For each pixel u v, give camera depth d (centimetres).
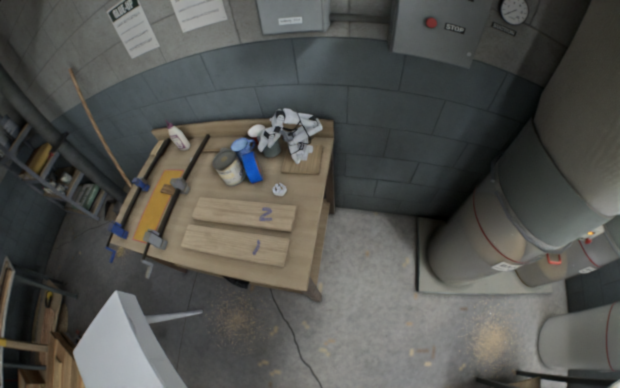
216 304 137.8
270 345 126.1
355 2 45.6
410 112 82.3
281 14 43.1
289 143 82.2
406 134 93.9
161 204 88.0
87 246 159.7
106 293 137.7
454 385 107.8
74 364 69.4
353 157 114.9
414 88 71.4
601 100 19.8
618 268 71.7
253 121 94.5
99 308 130.7
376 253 151.3
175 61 64.5
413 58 60.2
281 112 69.6
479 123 77.5
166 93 80.0
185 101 85.8
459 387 106.7
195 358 120.1
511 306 126.9
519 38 39.5
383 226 160.1
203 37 56.5
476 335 121.3
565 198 40.4
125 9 35.8
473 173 107.1
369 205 158.7
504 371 106.3
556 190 42.3
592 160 27.8
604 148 23.5
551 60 39.7
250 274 73.2
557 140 37.2
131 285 142.3
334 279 144.5
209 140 105.0
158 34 51.0
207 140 99.4
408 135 94.2
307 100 84.8
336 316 133.9
